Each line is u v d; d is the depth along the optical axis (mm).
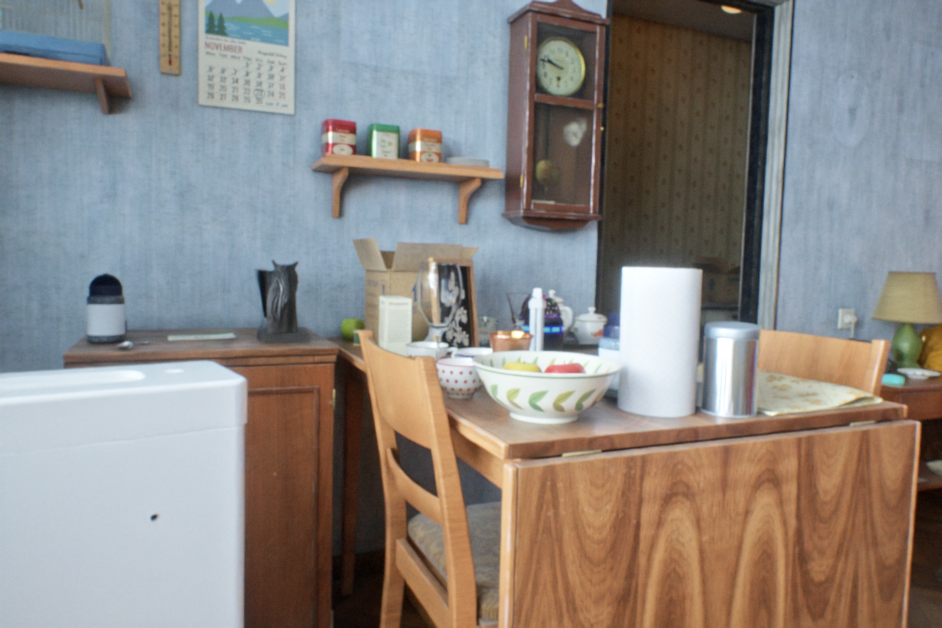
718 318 4240
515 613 865
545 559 878
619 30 4349
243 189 1875
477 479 2236
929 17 2967
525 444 881
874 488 1131
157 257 1800
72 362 1337
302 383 1519
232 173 1860
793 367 1563
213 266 1858
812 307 2807
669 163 4587
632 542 933
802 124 2708
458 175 1963
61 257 1711
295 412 1518
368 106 1998
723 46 4700
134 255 1778
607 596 923
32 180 1674
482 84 2139
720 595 1007
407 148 2055
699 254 4751
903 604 1186
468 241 2159
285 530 1528
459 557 1004
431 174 1957
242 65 1845
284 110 1897
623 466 917
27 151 1666
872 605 1152
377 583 2043
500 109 2170
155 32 1759
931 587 2114
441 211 2115
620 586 930
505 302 2229
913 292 2671
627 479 922
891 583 1168
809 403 1163
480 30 2123
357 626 1802
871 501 1131
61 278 1715
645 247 4558
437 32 2067
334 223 1983
